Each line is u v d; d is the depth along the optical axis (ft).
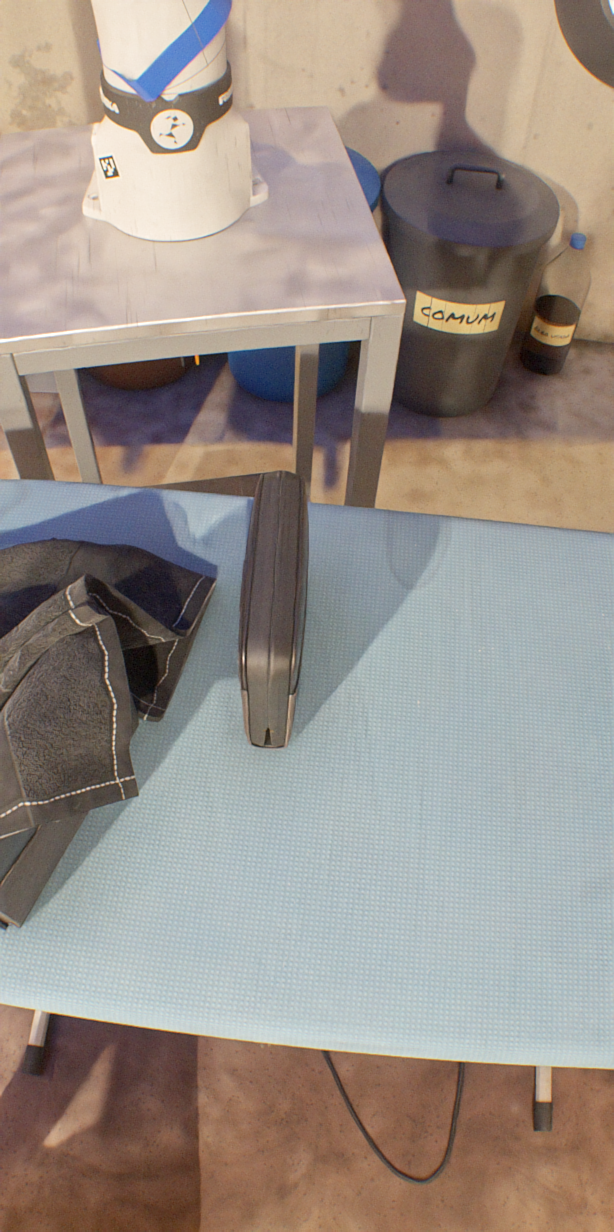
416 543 1.845
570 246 5.389
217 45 2.227
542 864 1.474
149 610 1.639
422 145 5.282
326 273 2.537
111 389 6.047
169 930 1.410
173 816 1.516
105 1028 3.835
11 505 1.891
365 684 1.660
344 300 2.469
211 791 1.542
